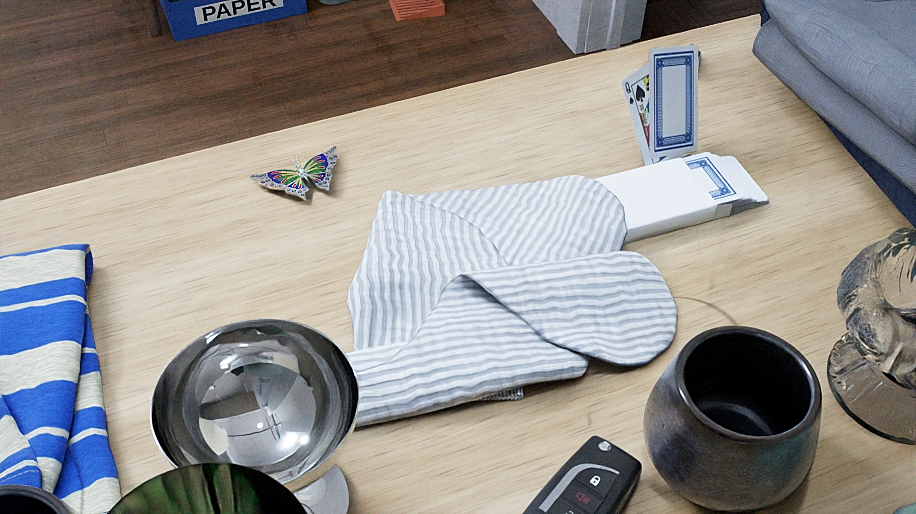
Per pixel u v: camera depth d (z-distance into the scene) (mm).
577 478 505
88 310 585
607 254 607
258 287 607
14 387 541
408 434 539
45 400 527
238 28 2329
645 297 595
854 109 656
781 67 708
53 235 633
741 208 657
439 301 585
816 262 631
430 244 617
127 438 534
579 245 621
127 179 669
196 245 630
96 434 520
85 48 2267
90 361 553
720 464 472
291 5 2344
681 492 498
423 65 2247
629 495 510
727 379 545
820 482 524
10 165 1999
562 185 656
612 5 2218
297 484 420
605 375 569
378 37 2315
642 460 531
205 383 474
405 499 513
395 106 726
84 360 553
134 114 2113
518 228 638
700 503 495
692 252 634
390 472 524
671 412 485
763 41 721
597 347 564
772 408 537
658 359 577
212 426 472
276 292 605
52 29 2315
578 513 492
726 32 798
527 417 548
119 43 2282
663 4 2433
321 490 509
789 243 642
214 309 595
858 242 643
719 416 543
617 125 717
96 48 2268
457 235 626
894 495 520
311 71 2224
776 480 476
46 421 517
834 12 681
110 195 658
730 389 546
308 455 466
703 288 614
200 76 2205
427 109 725
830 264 630
